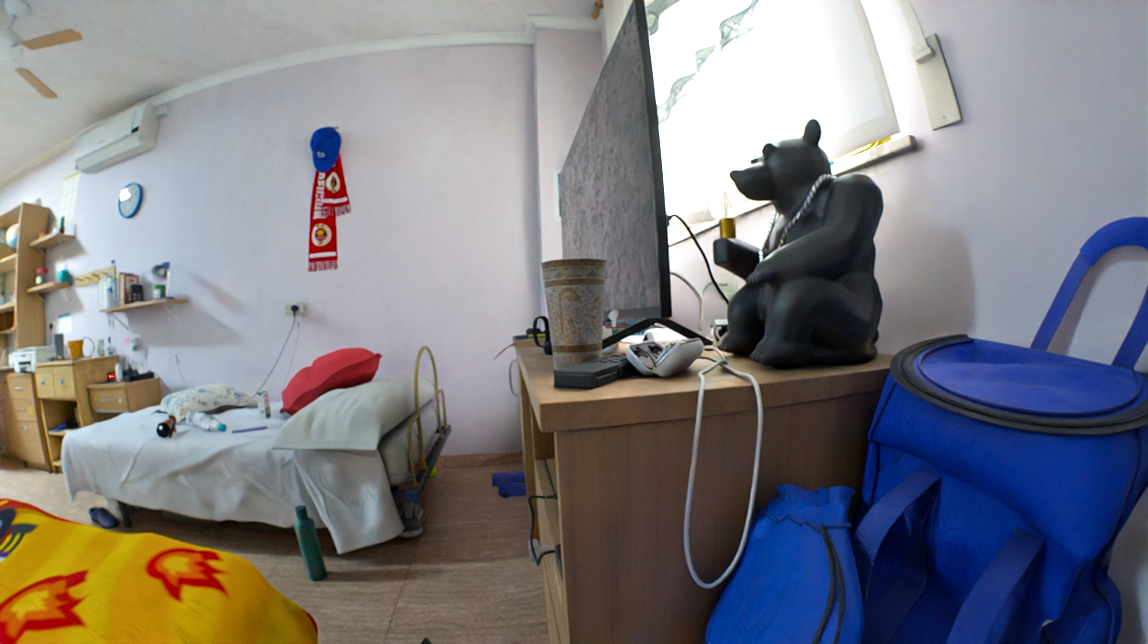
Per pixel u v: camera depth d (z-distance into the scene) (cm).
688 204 104.1
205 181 180.6
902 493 24.5
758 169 46.8
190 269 183.1
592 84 201.0
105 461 98.0
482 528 150.2
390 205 203.8
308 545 105.4
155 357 180.8
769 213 82.1
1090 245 20.0
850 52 43.3
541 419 32.4
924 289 46.2
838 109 49.4
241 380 194.1
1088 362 18.2
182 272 182.0
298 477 115.3
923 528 24.2
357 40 185.2
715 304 110.4
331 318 202.2
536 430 72.3
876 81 40.9
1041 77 21.0
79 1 57.6
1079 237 22.1
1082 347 23.0
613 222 80.9
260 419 138.8
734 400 35.2
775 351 41.8
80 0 57.6
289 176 191.7
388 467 120.9
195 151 176.9
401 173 203.5
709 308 114.1
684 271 128.9
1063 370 17.5
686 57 97.0
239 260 189.5
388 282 206.6
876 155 49.6
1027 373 19.9
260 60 174.7
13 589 14.1
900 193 48.1
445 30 192.8
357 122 196.4
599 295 49.6
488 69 206.8
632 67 60.8
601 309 50.4
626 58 63.2
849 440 38.6
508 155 212.8
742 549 33.4
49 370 124.2
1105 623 10.1
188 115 172.6
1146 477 10.6
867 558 23.3
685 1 85.3
